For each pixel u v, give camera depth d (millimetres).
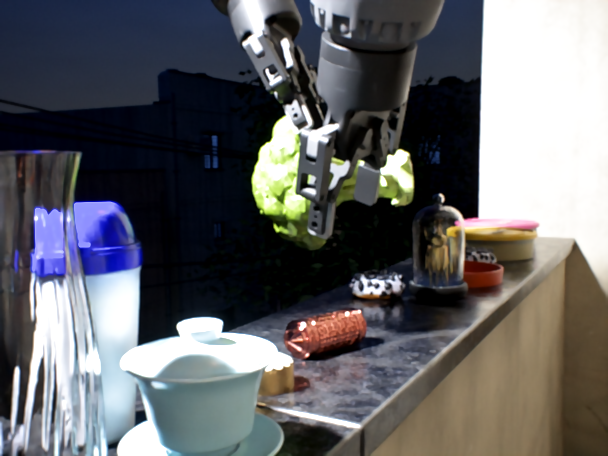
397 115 580
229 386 384
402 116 591
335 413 505
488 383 926
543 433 1379
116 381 452
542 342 1340
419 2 450
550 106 1599
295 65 688
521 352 1141
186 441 392
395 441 601
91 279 431
